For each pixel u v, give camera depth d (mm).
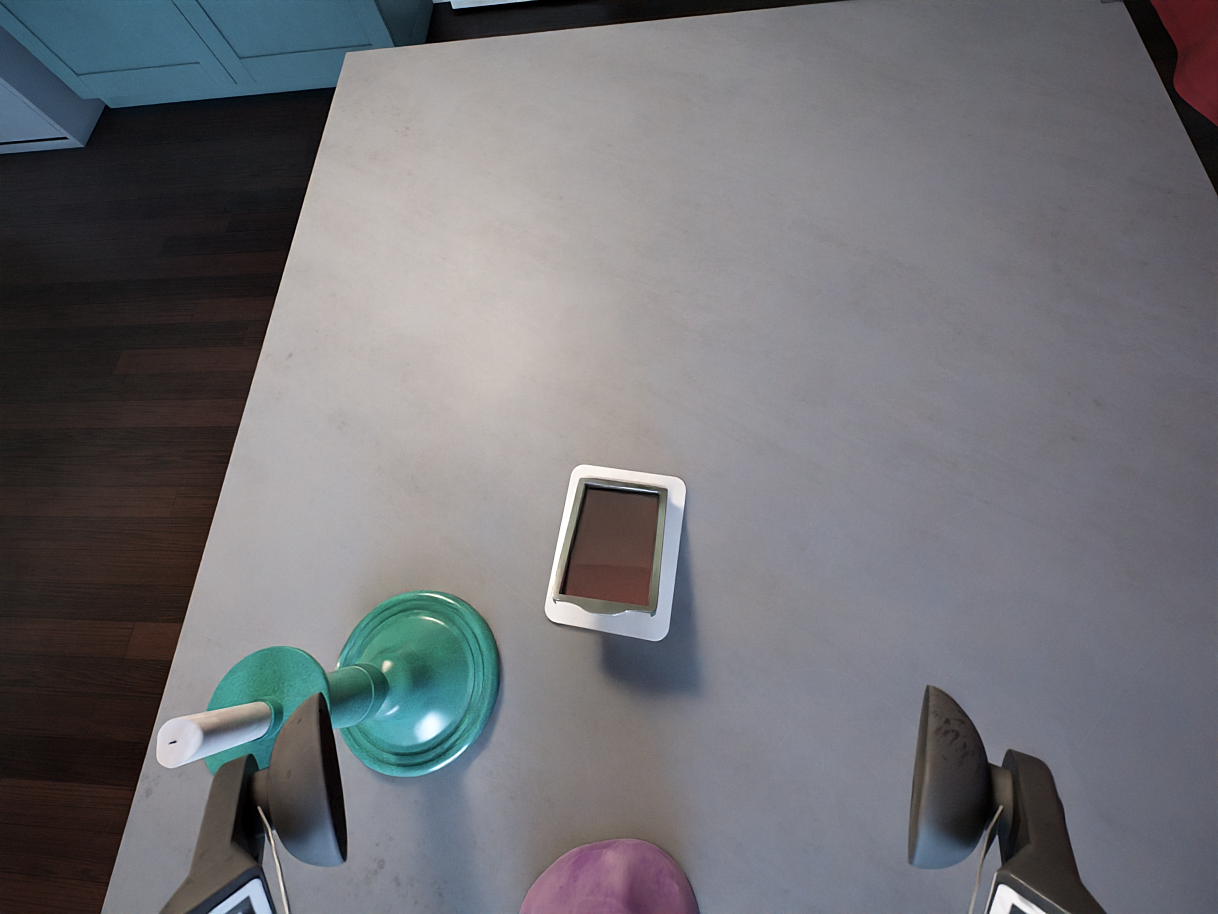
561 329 351
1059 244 331
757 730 258
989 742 246
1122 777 235
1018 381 303
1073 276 322
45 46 1492
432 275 379
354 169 426
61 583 1157
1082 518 274
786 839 242
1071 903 77
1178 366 296
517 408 334
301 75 1552
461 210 398
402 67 464
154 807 277
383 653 252
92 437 1284
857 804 243
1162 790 232
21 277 1505
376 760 264
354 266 390
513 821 256
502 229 387
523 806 258
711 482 303
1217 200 329
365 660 277
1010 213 342
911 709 254
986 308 321
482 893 248
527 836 253
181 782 280
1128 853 226
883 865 234
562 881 224
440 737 265
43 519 1219
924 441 298
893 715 254
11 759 1037
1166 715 241
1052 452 288
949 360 312
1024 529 276
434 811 262
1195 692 243
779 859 239
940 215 348
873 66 401
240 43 1475
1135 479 278
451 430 334
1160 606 257
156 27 1440
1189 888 220
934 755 101
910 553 278
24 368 1385
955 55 395
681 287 352
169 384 1313
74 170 1644
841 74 402
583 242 374
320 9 1385
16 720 1063
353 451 337
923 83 389
